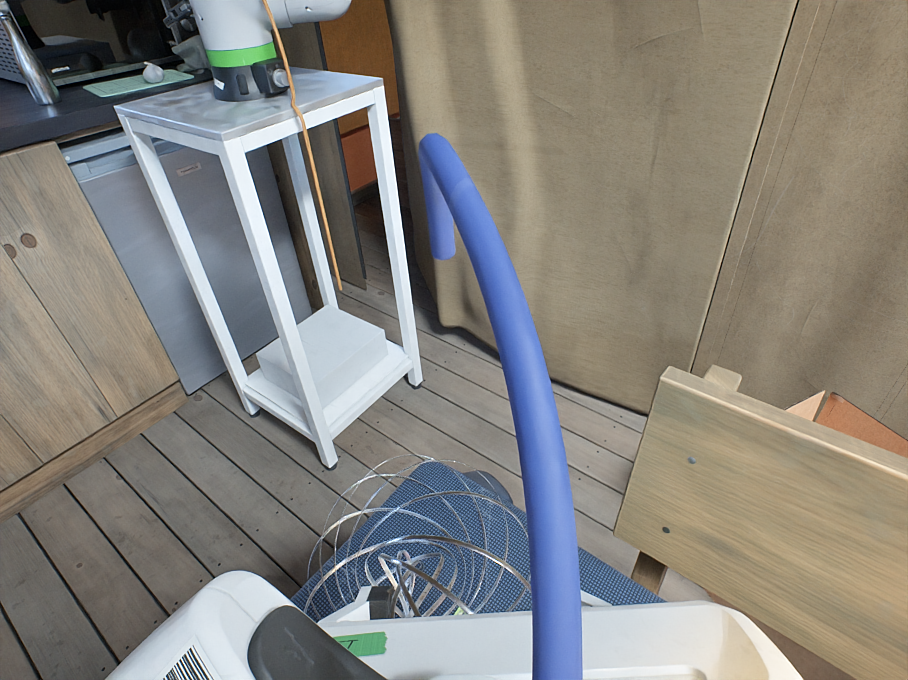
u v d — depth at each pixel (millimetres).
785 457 457
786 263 1106
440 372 1787
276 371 1503
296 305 1962
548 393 51
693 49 1014
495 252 59
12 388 1288
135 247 1429
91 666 1119
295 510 1390
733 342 1276
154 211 1437
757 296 1181
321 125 1823
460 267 1637
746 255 1149
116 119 1275
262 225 1034
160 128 1029
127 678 82
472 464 1480
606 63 1151
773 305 1170
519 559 470
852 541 447
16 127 1135
